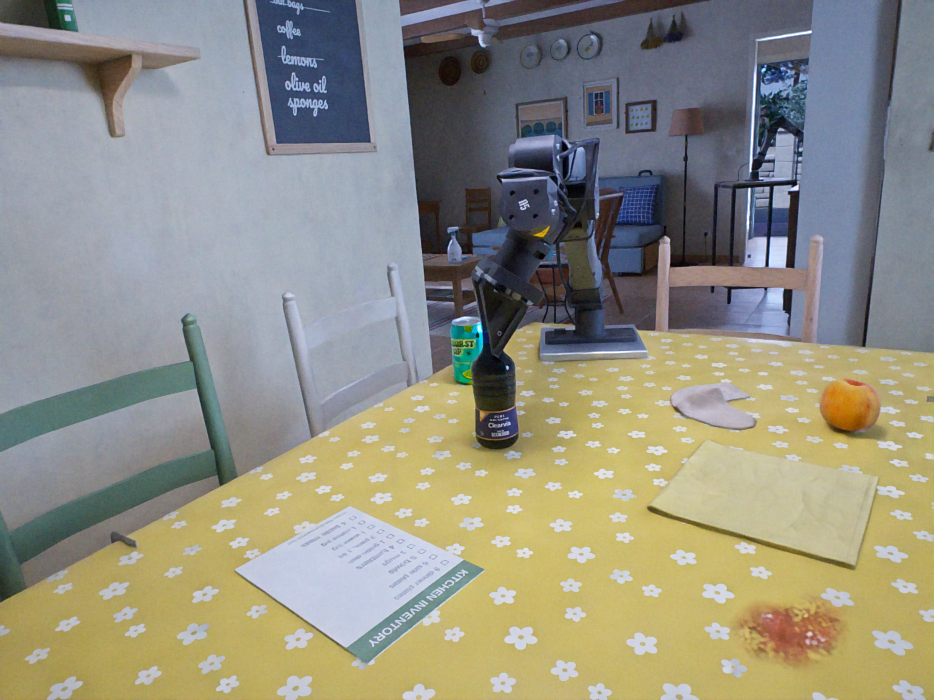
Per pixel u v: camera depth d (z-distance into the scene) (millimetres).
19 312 1263
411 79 7841
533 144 792
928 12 2477
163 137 1483
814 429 867
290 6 1744
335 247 1990
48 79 1270
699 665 484
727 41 5909
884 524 643
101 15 1344
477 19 4853
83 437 1390
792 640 502
